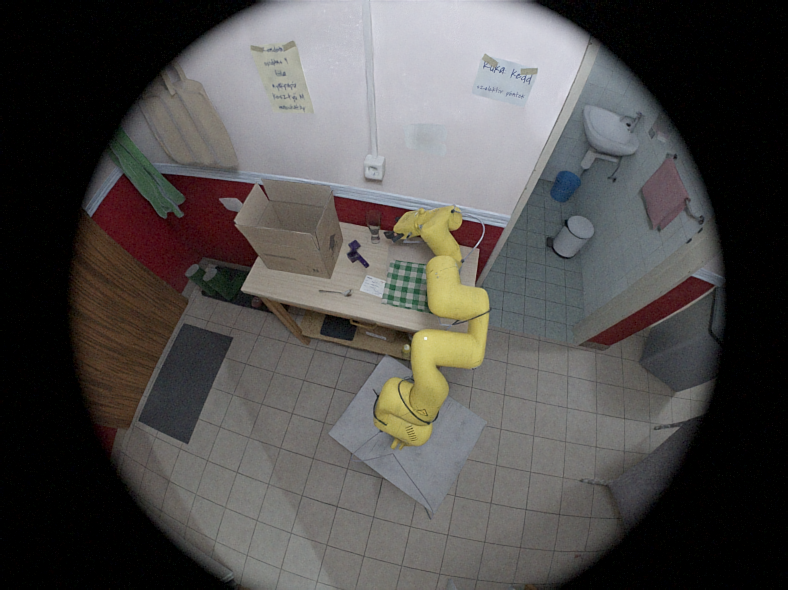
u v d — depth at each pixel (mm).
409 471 998
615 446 1541
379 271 1145
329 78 728
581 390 1693
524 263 2097
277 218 1142
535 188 2447
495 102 690
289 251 993
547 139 741
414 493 966
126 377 1499
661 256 1267
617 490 1138
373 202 1116
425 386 632
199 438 1553
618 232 1680
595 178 2076
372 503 1435
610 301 1519
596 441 1559
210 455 1515
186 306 1914
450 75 658
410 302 1079
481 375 1738
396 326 1053
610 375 1731
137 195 1383
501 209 1008
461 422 1073
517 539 1348
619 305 1430
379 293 1101
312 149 964
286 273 1139
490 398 1678
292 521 1386
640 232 1461
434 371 629
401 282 1118
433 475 992
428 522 1395
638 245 1464
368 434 1053
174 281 1795
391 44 621
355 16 574
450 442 1041
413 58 641
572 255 2084
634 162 1579
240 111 871
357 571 1286
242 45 666
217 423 1595
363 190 1074
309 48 661
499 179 900
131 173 1056
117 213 1287
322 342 1823
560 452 1539
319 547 1334
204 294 1960
